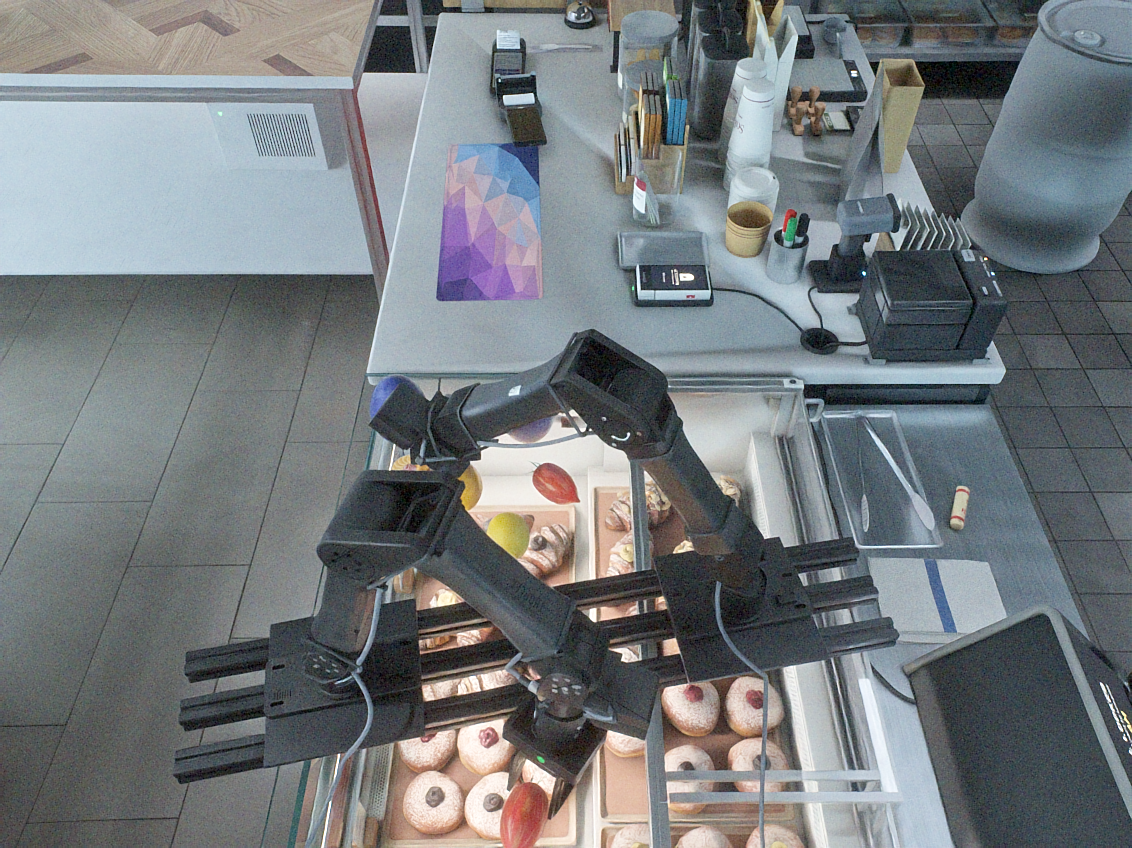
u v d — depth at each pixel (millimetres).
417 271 1773
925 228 1676
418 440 1190
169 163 3120
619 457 1720
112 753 2014
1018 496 1516
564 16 2508
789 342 1652
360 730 1112
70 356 2828
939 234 1700
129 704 2088
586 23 2455
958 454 1574
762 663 1177
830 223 1894
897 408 1644
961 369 1613
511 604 866
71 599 2265
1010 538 1460
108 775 1982
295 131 3004
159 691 2109
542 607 890
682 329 1672
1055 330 2967
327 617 983
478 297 1722
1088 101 2723
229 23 2418
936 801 1186
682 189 1972
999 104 3916
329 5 2499
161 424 2647
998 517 1487
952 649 1246
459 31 2440
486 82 2265
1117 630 2248
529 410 1055
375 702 1136
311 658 1044
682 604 1220
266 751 1095
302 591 2285
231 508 2452
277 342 2882
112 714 2072
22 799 1951
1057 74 2748
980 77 4067
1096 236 3140
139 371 2788
